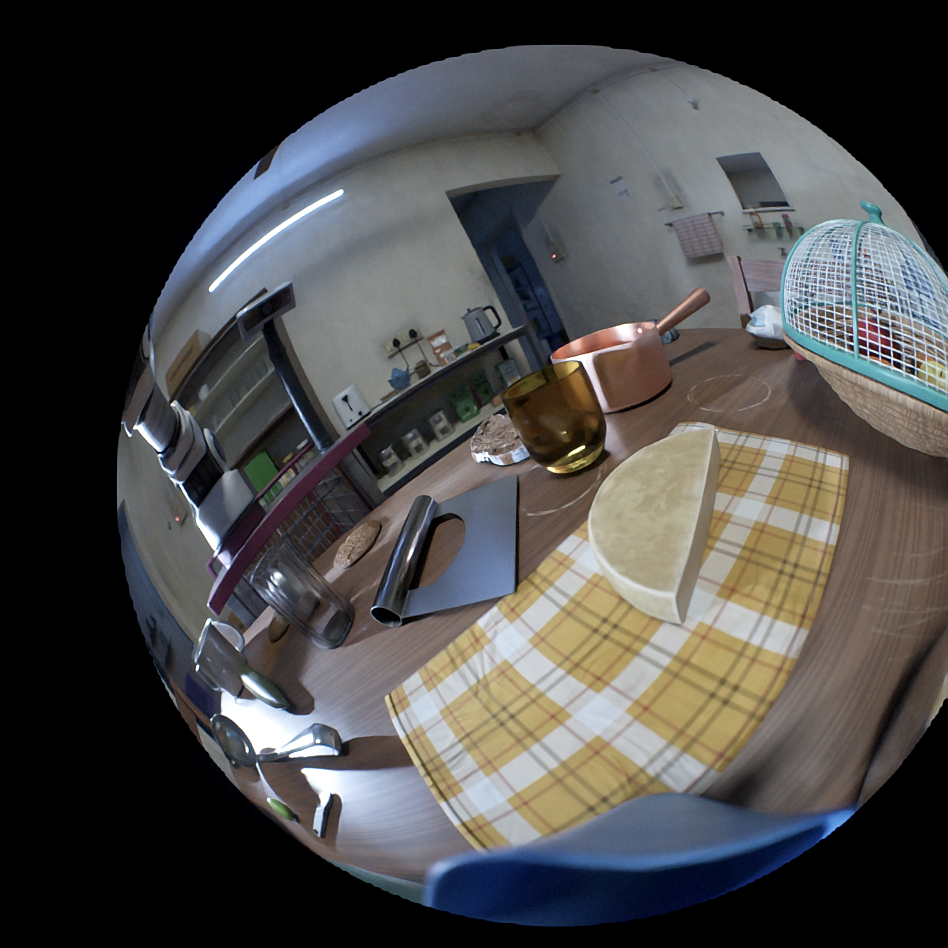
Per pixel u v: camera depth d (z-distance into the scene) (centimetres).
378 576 27.7
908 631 5.4
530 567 21.3
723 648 11.5
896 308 58.3
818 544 12.7
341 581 29.9
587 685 12.7
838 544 12.0
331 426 144.2
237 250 53.7
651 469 19.4
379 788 8.9
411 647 18.7
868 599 8.6
